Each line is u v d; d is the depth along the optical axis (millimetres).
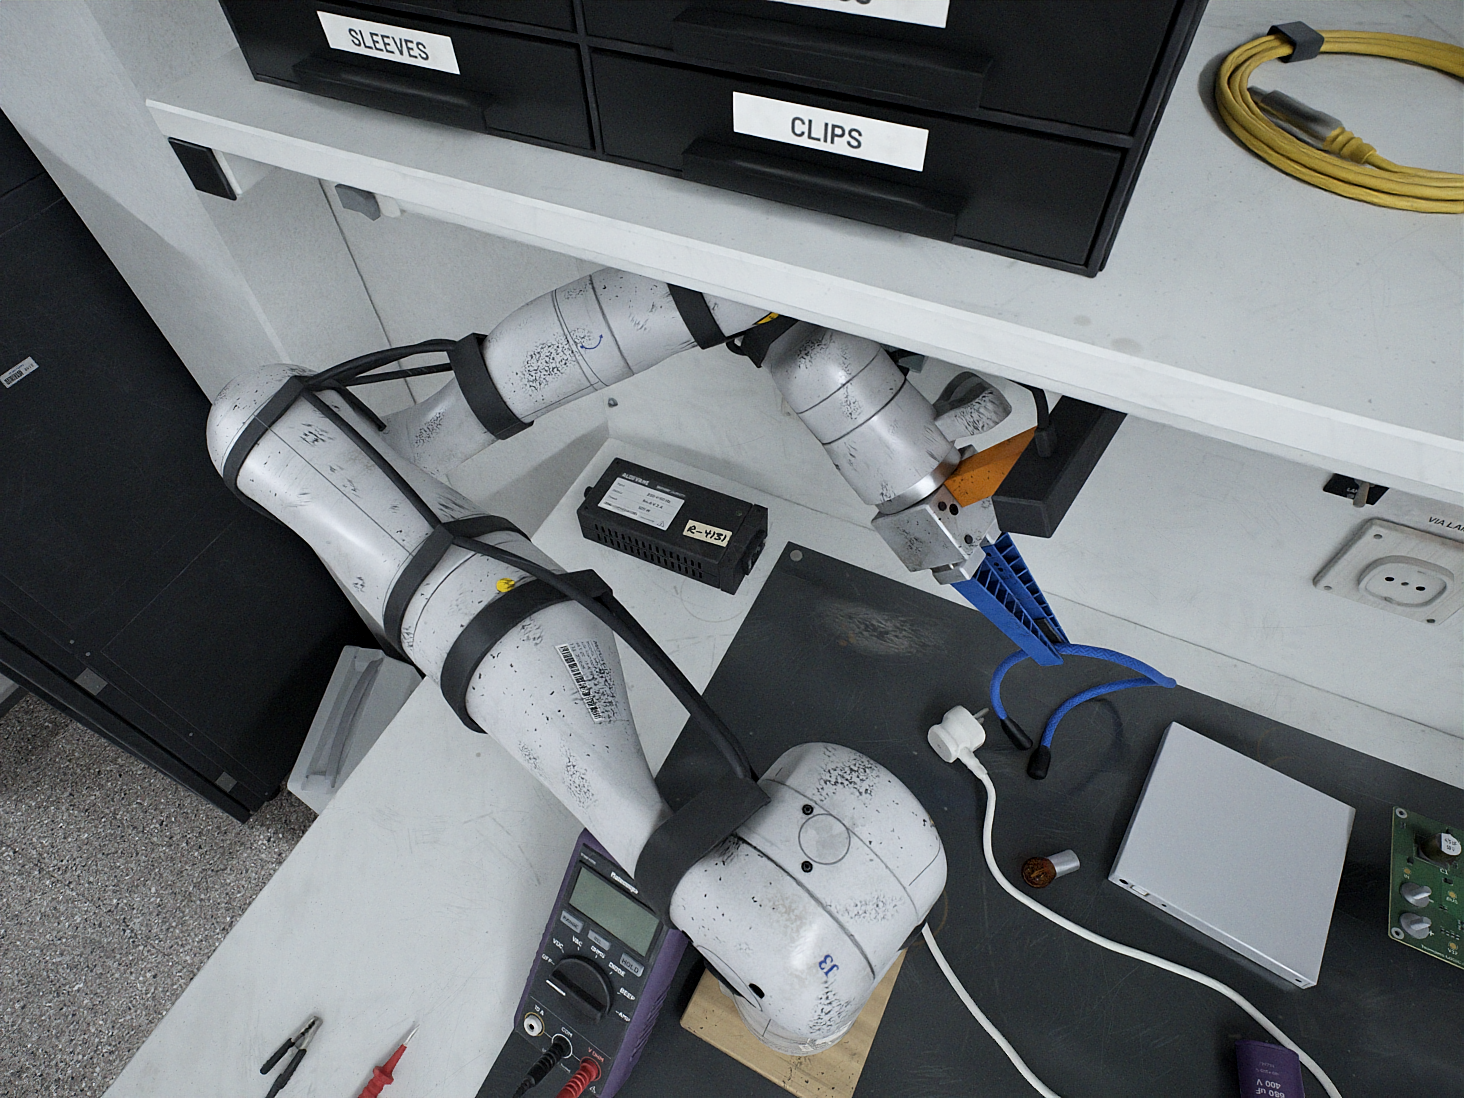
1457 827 676
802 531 882
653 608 836
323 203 989
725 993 606
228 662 1479
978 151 314
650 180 343
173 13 775
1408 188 303
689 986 634
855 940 341
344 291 1063
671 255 326
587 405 1066
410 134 376
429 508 460
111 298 1091
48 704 1779
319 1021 627
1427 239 297
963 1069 594
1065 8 283
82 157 888
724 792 370
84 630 1216
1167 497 676
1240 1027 602
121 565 1232
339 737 1540
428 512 457
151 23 762
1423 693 704
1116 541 736
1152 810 676
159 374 1184
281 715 1646
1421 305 277
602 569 866
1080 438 479
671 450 940
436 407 582
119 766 1816
